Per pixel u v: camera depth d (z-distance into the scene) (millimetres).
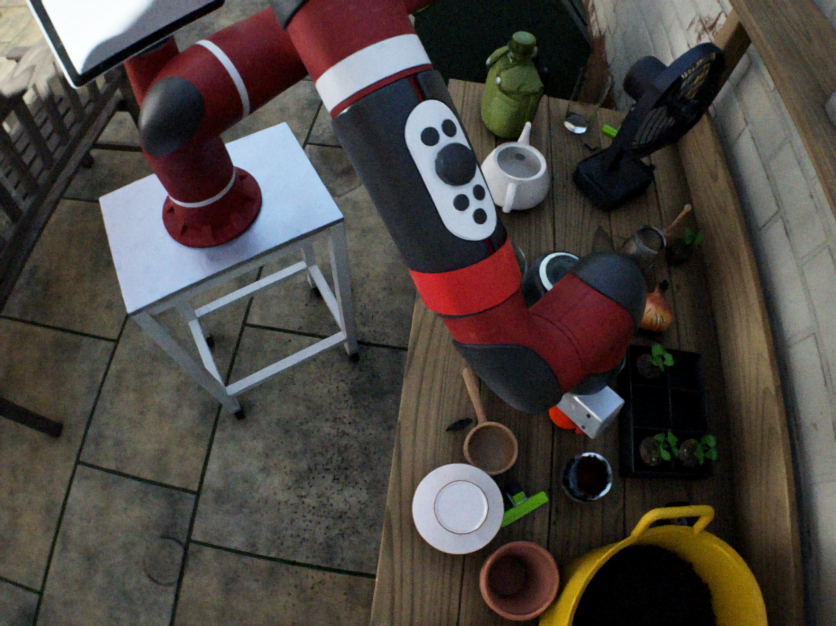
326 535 1364
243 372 1573
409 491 636
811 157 416
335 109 340
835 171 387
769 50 485
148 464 1392
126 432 1428
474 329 385
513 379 399
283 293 1725
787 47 495
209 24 2477
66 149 1244
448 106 344
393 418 1557
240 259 878
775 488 577
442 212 346
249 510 1370
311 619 1242
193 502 1358
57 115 1159
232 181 855
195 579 1251
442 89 341
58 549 1220
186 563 1269
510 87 835
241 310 1678
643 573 532
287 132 1039
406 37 324
